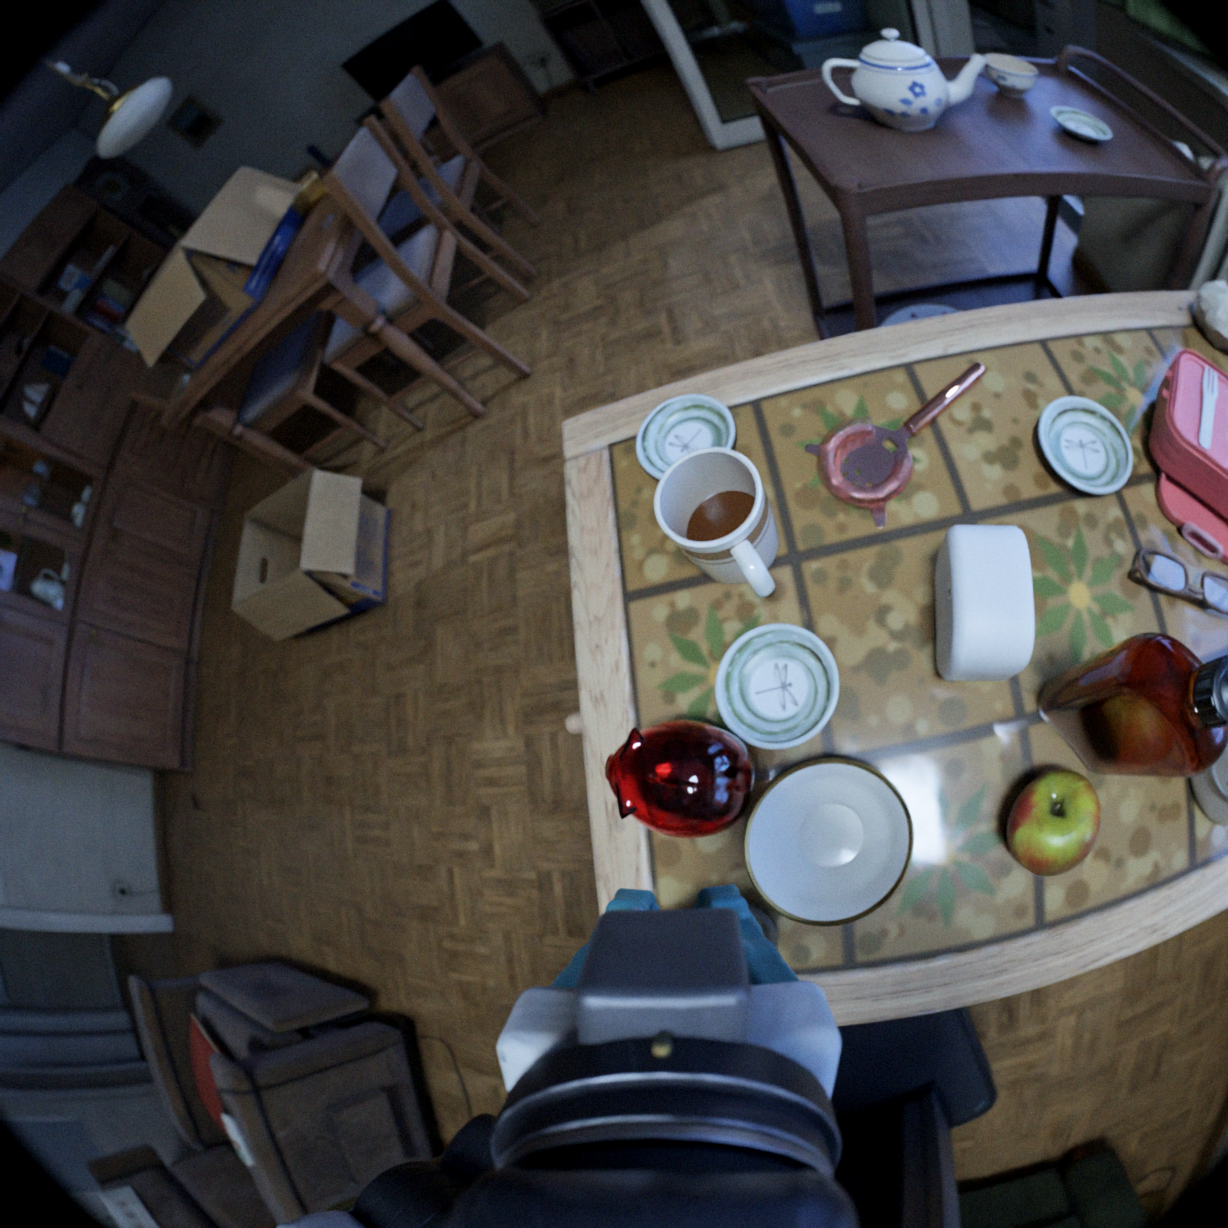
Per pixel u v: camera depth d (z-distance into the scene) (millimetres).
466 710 1352
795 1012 93
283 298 961
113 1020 1904
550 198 1890
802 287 1283
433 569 1523
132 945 2077
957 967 307
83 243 1522
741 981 81
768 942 151
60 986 1672
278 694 1718
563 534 1368
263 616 1451
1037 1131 530
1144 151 300
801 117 530
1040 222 1025
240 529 2172
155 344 933
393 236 1440
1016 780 332
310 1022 949
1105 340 360
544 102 2354
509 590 1391
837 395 468
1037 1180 410
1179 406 267
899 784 370
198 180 2136
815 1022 88
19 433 1231
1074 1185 323
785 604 442
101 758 1476
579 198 1806
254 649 1859
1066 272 971
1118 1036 539
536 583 1362
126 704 1646
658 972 87
